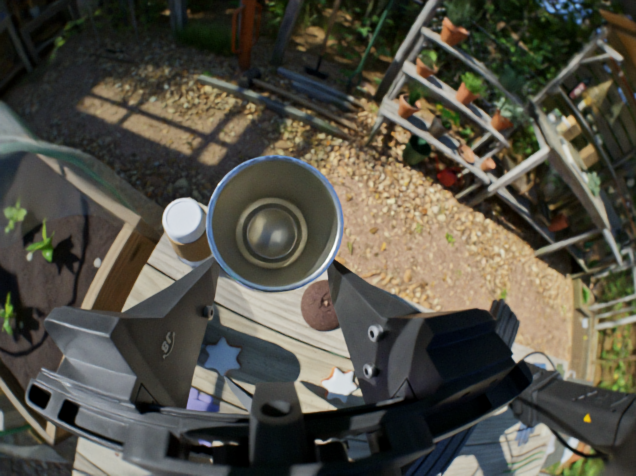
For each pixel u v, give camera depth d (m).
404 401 0.057
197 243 0.234
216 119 1.309
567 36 1.499
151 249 0.402
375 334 0.073
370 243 1.245
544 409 0.146
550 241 1.428
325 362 0.296
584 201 0.937
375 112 1.661
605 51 0.427
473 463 0.259
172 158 1.152
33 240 0.277
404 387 0.058
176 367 0.068
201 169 1.164
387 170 1.468
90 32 1.434
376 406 0.055
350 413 0.054
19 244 0.258
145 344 0.052
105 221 0.346
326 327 0.304
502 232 1.608
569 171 0.864
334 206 0.101
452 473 0.247
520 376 0.053
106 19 1.592
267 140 1.336
